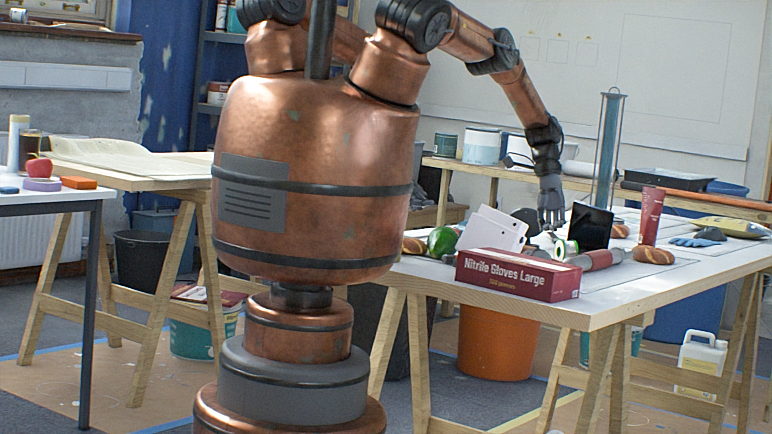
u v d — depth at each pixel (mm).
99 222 3307
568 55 6320
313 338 2191
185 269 5892
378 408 2327
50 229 5179
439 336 5125
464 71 6691
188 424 3571
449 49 2250
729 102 5832
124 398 3747
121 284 5334
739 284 5864
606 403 4313
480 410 4068
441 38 2149
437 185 5362
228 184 2113
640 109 6107
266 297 2282
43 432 3331
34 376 3858
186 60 5901
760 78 5734
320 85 2069
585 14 6247
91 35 5270
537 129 2597
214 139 6190
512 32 6502
